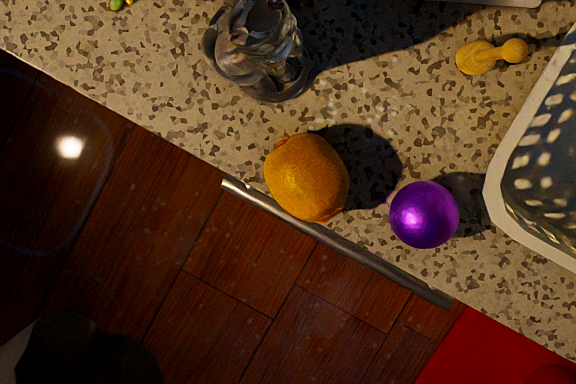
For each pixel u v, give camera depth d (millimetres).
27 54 491
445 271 496
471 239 492
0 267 1446
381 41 480
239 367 1448
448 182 489
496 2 444
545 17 473
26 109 1407
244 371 1449
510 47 370
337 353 1436
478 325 1403
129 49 488
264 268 1422
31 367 80
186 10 483
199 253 1424
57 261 1439
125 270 1435
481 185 488
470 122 483
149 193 1415
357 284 1417
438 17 476
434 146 486
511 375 1411
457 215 459
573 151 478
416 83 482
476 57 449
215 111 490
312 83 485
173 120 492
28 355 80
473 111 482
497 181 427
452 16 476
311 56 483
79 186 1420
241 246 1419
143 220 1422
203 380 1455
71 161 1415
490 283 495
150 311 1443
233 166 494
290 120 489
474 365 1412
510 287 495
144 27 486
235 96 488
